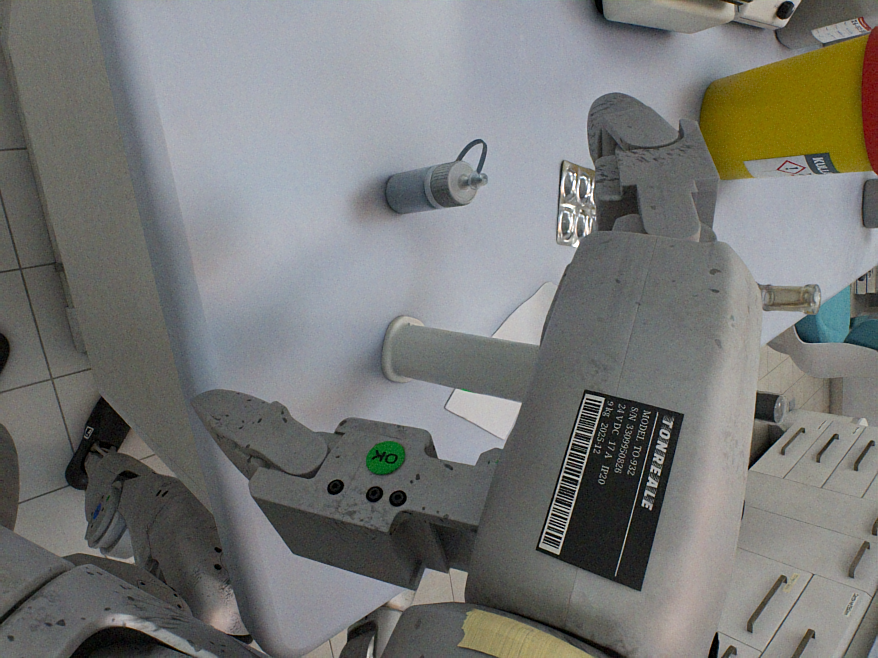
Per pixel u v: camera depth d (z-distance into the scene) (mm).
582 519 81
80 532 1018
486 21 380
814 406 3670
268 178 290
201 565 493
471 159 379
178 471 510
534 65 413
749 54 650
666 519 78
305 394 312
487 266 395
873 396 3671
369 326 336
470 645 71
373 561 118
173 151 260
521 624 74
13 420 943
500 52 390
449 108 364
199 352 276
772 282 733
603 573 77
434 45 353
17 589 79
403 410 356
